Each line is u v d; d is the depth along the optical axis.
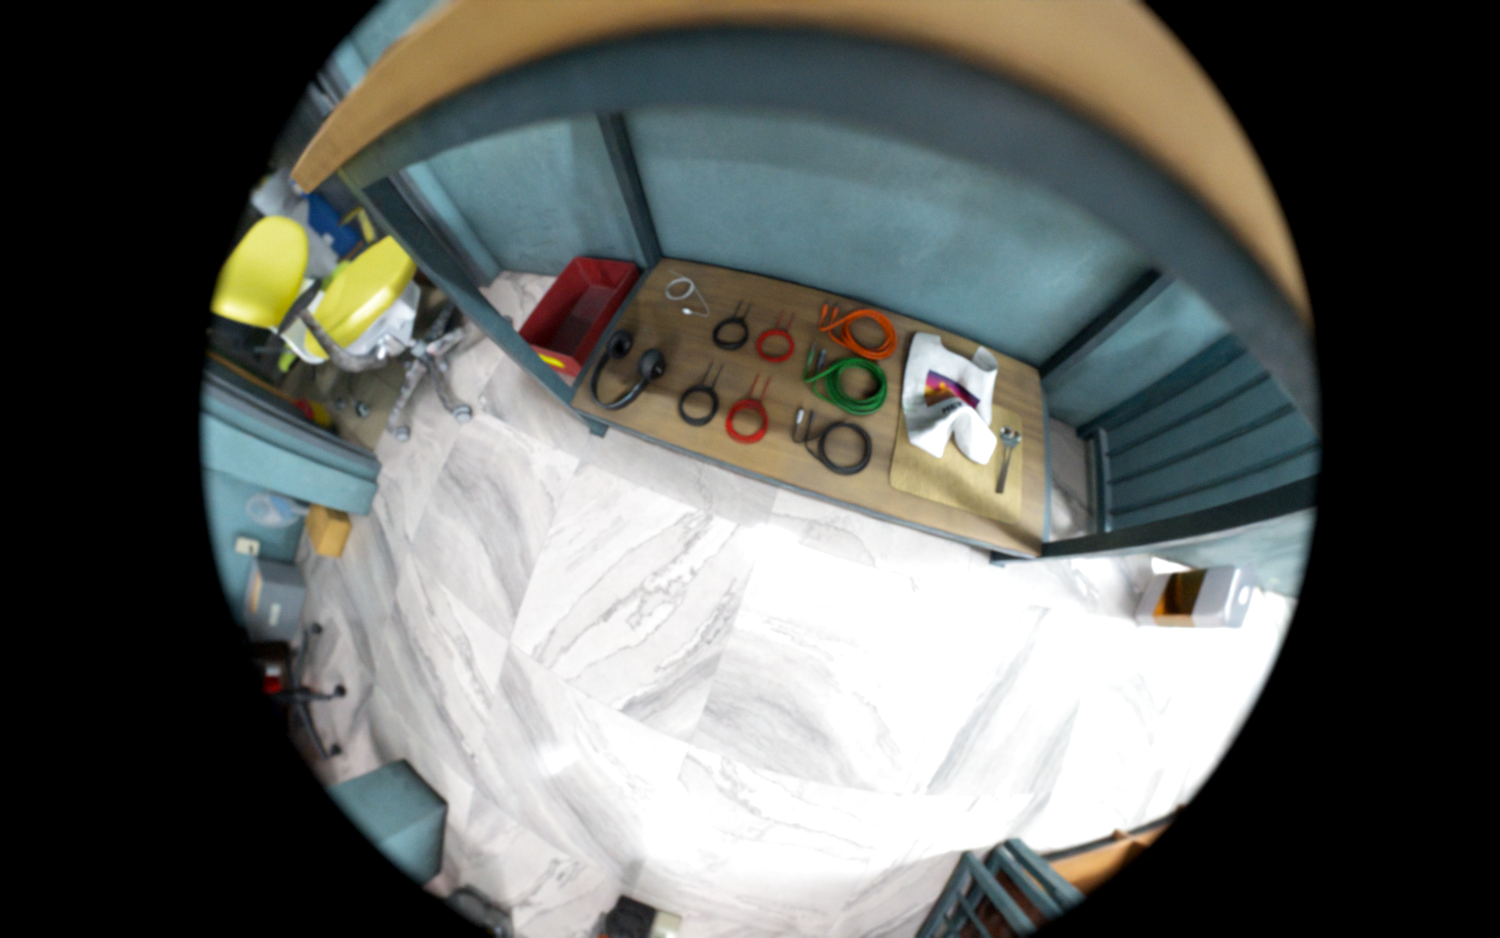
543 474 0.885
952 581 0.762
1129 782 0.387
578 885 0.378
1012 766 0.526
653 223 0.836
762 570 0.791
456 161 0.683
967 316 0.763
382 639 0.626
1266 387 0.251
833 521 0.836
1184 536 0.254
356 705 0.490
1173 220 0.061
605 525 0.832
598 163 0.672
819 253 0.775
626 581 0.776
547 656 0.684
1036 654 0.656
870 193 0.582
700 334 0.811
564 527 0.826
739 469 0.699
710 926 0.348
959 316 0.775
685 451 0.719
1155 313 0.447
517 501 0.851
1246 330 0.062
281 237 0.315
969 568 0.772
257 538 0.468
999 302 0.678
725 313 0.837
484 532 0.810
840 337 0.805
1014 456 0.674
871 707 0.646
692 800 0.546
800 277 0.872
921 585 0.763
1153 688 0.521
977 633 0.701
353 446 0.777
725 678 0.685
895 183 0.541
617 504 0.855
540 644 0.696
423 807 0.349
